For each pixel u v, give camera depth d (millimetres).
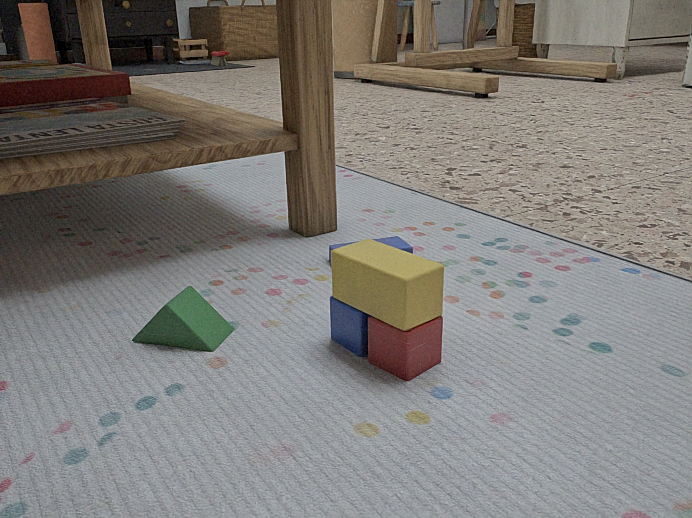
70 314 565
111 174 600
